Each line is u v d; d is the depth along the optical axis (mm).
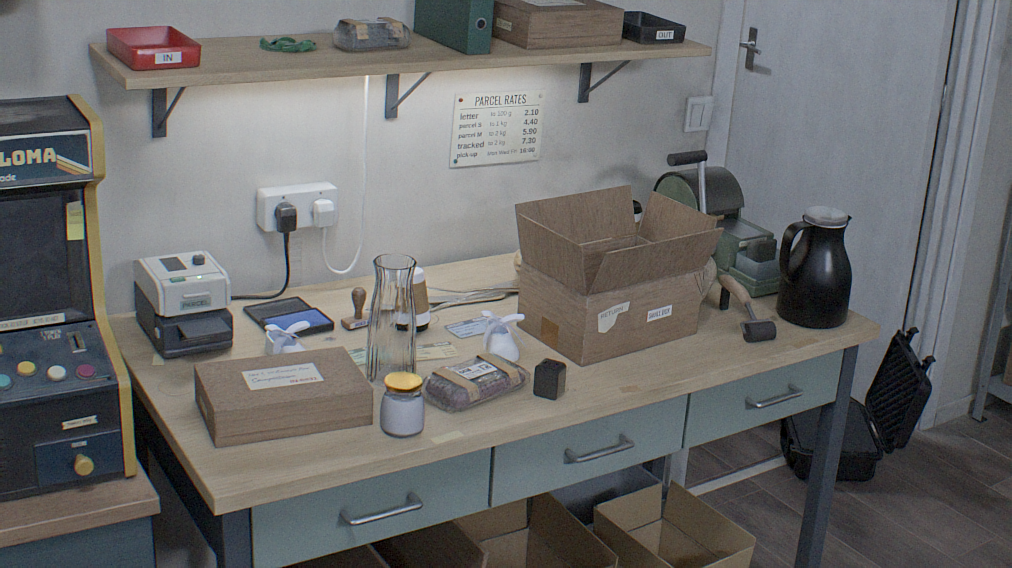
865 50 3736
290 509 1607
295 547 1627
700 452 3426
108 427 1562
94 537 1525
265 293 2131
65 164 1538
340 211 2224
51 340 1570
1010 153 3616
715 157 2798
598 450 1963
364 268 2289
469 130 2362
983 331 3785
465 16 2050
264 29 2038
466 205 2405
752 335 2165
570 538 2339
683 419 2076
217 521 1559
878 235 3722
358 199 2243
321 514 1643
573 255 1970
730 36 2731
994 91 3453
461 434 1743
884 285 3707
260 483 1541
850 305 3844
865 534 3088
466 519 2361
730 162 4359
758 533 3046
